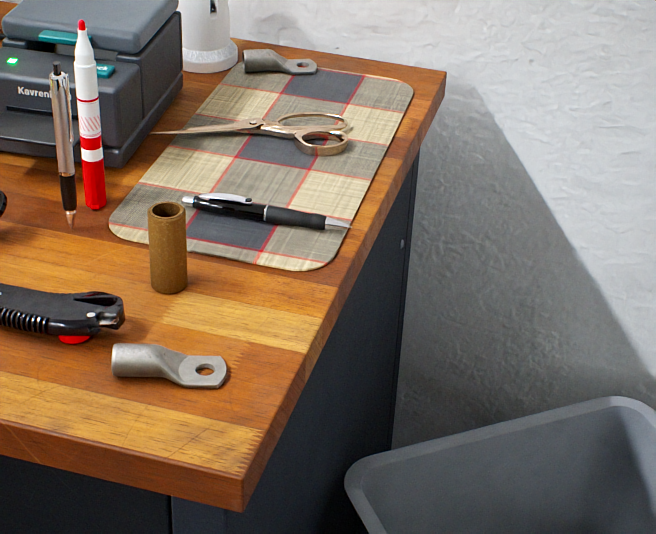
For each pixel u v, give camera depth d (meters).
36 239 0.914
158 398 0.766
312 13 1.261
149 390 0.772
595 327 1.382
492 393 1.472
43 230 0.926
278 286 0.877
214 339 0.820
